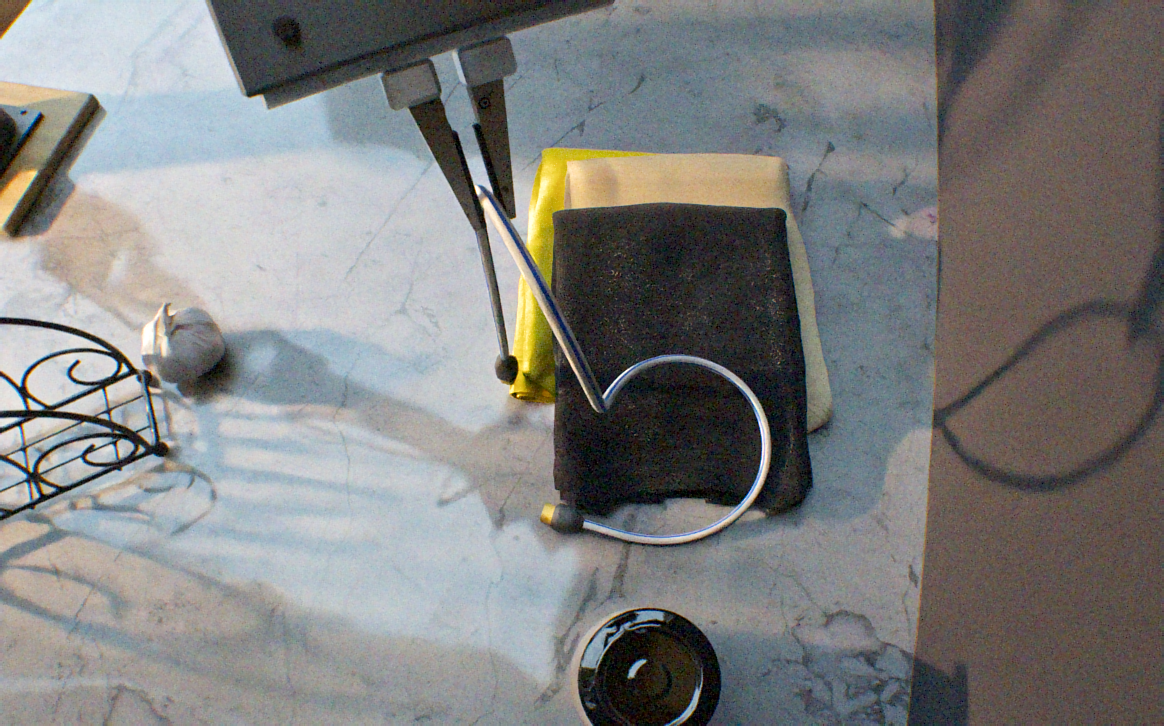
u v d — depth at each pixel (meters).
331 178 0.516
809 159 0.519
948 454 0.401
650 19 0.579
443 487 0.424
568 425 0.416
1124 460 0.241
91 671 0.379
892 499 0.417
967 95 0.476
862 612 0.392
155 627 0.390
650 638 0.301
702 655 0.297
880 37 0.572
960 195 0.460
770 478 0.414
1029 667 0.270
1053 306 0.314
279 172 0.519
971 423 0.379
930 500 0.412
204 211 0.507
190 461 0.431
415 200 0.506
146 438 0.437
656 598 0.397
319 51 0.176
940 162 0.512
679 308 0.438
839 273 0.480
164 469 0.428
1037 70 0.370
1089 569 0.247
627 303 0.437
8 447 0.434
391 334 0.464
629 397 0.420
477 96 0.214
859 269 0.481
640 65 0.557
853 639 0.386
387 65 0.199
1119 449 0.246
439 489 0.423
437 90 0.208
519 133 0.530
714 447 0.420
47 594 0.397
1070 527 0.266
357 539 0.411
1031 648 0.272
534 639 0.389
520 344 0.449
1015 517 0.310
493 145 0.222
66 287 0.483
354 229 0.497
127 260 0.491
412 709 0.374
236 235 0.497
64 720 0.368
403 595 0.399
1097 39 0.311
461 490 0.423
